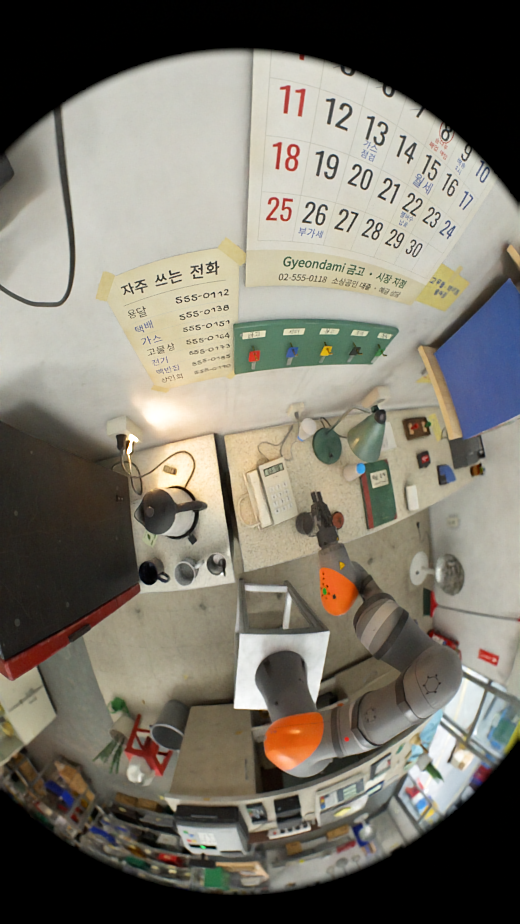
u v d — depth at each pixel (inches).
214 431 32.06
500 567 26.03
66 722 41.90
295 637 28.09
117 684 49.96
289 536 31.55
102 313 9.39
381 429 19.19
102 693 48.45
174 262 8.11
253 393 23.56
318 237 7.30
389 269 8.41
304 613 37.70
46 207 2.55
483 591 31.30
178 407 22.98
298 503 32.40
